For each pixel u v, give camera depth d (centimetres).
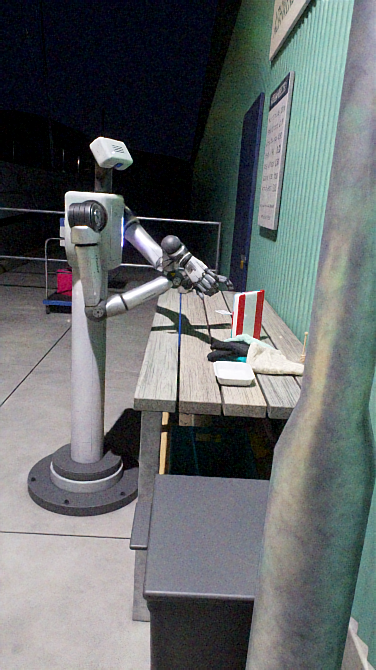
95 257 185.4
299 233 229.1
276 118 286.9
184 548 102.1
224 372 160.8
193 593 90.7
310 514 64.4
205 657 96.2
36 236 1283.1
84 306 208.6
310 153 214.6
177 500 118.3
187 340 195.3
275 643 71.4
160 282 195.9
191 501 118.3
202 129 1642.0
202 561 98.8
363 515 65.7
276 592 69.8
